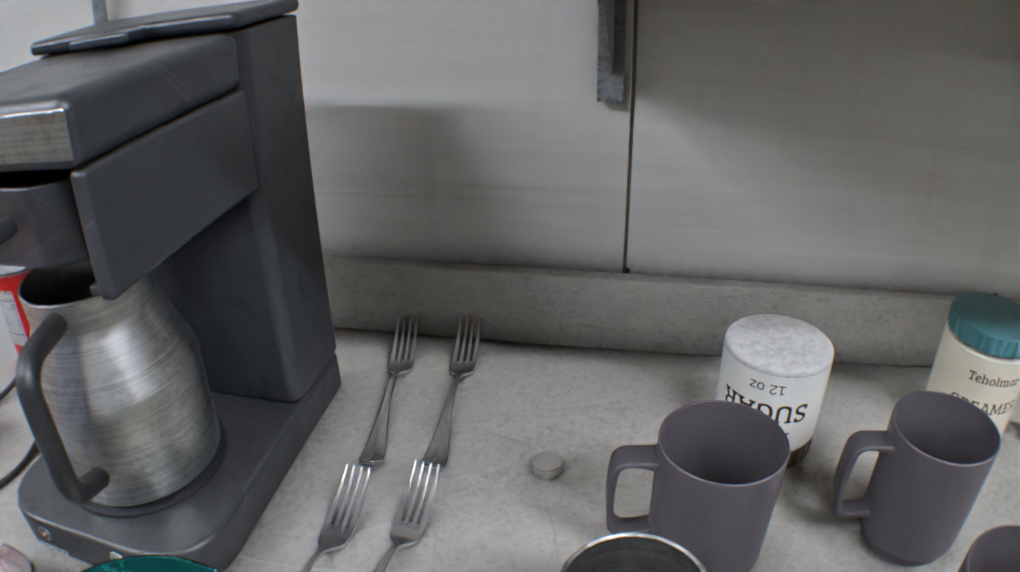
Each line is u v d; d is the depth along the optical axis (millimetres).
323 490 536
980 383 519
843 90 586
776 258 671
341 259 729
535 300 706
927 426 472
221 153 422
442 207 700
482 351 720
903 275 656
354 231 727
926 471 402
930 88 568
